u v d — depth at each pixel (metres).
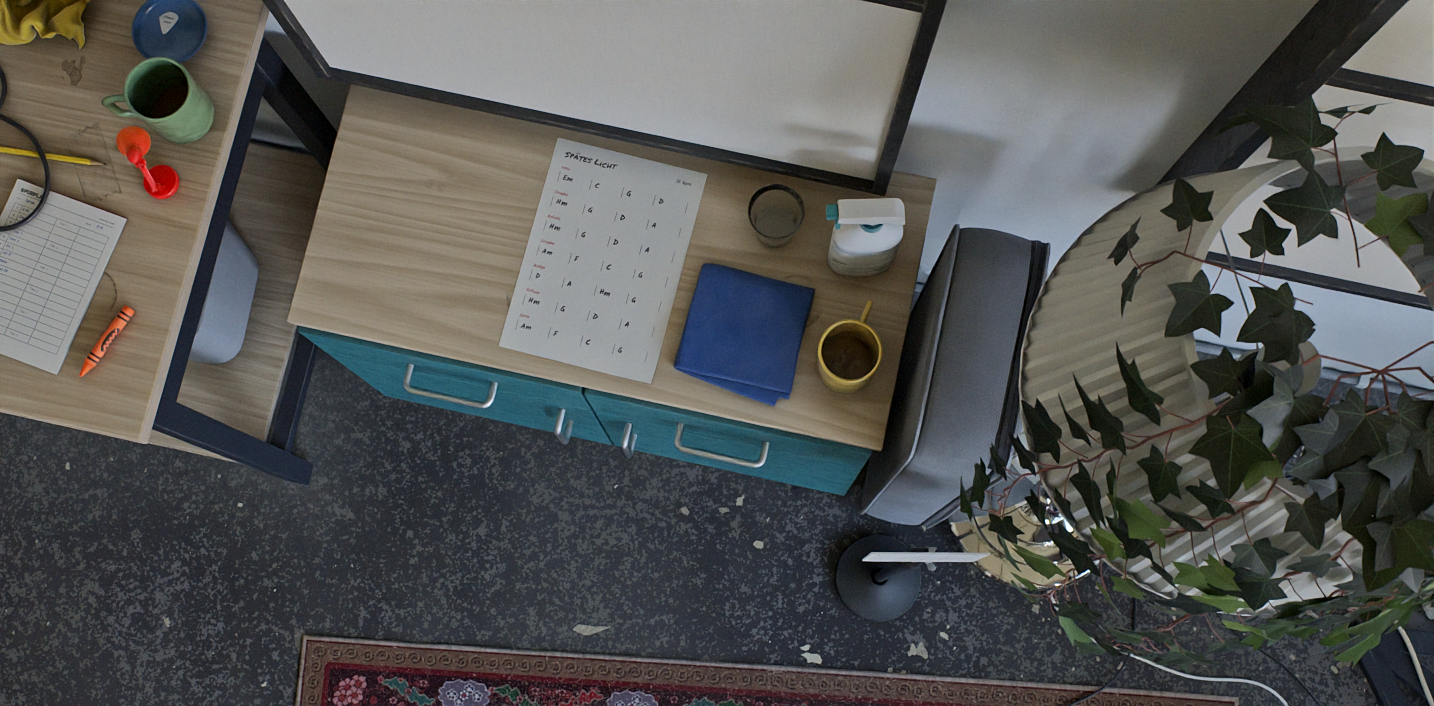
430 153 2.247
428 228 2.228
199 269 2.187
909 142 2.211
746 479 2.908
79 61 2.104
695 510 2.899
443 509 2.901
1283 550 1.459
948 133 2.142
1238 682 2.843
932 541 2.888
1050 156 2.143
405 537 2.893
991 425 2.007
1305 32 1.573
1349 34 1.428
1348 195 1.644
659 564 2.883
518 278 2.215
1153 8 1.648
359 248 2.224
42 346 2.034
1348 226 1.937
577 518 2.897
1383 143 1.355
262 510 2.902
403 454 2.919
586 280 2.214
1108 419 1.399
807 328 2.202
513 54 1.985
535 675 2.845
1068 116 1.989
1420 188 1.462
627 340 2.200
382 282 2.215
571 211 2.231
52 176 2.077
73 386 2.030
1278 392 1.312
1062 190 2.268
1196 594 1.638
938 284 2.113
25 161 2.081
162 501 2.905
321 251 2.223
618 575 2.880
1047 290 1.712
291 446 2.764
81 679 2.851
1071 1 1.673
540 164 2.244
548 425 2.673
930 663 2.851
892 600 2.846
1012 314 2.029
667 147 2.196
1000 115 2.036
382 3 1.909
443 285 2.214
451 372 2.291
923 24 1.607
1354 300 2.475
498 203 2.234
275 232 2.787
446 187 2.238
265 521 2.899
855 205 1.971
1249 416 1.326
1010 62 1.864
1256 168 1.461
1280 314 1.330
